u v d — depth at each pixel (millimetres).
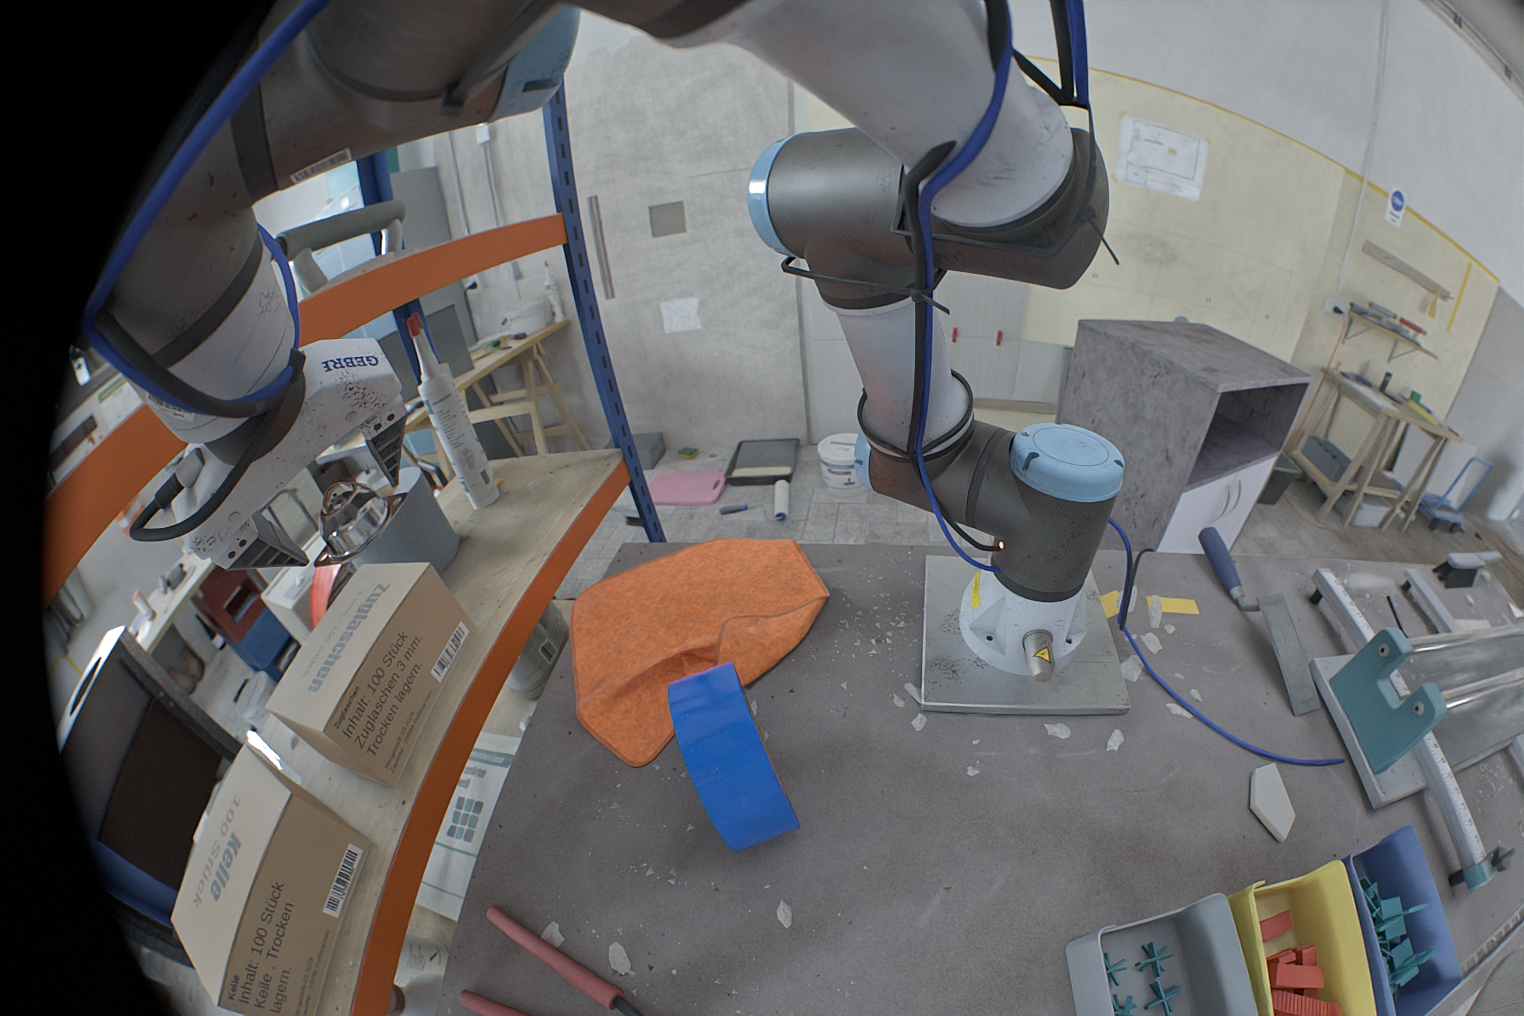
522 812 321
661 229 1613
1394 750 296
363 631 273
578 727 392
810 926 288
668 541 1824
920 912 298
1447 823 253
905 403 318
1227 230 1515
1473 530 2234
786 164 182
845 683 446
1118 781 372
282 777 179
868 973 264
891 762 389
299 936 116
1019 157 111
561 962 228
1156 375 978
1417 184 1054
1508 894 183
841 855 330
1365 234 1354
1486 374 1624
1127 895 299
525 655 703
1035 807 359
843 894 307
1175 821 340
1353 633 443
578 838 315
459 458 514
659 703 417
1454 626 442
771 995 248
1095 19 984
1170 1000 230
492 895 261
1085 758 390
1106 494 325
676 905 289
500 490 610
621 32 962
